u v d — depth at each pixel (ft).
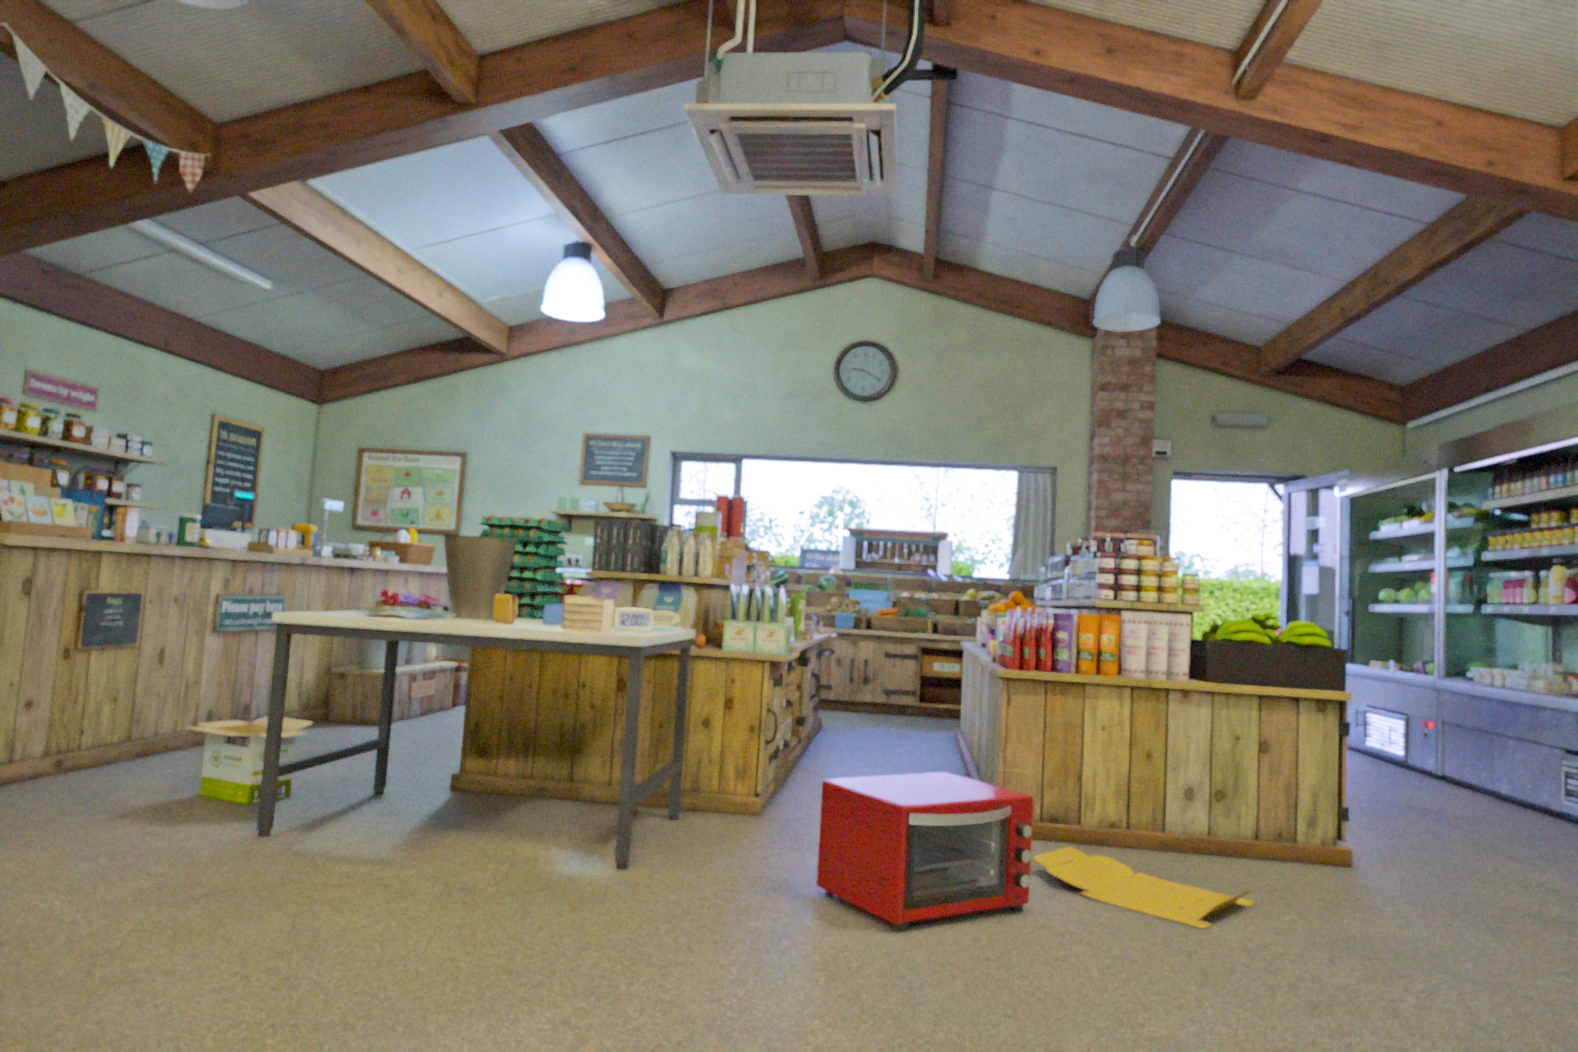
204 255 21.606
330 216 20.887
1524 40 13.425
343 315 26.914
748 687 13.159
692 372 29.861
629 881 9.716
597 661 13.416
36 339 21.107
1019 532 28.611
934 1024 6.826
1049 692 12.728
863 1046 6.425
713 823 12.350
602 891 9.348
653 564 15.019
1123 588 13.783
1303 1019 7.291
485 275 26.052
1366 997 7.801
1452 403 24.587
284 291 24.706
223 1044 5.948
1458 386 24.349
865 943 8.355
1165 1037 6.836
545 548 13.787
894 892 8.722
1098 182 21.233
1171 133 18.450
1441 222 18.259
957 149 21.810
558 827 11.687
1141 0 15.094
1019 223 24.642
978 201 24.136
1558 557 18.666
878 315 29.367
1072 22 15.888
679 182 23.104
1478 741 18.397
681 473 30.290
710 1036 6.439
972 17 16.081
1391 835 14.048
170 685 14.889
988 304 28.630
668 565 14.355
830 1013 6.905
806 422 29.341
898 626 25.686
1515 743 17.284
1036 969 7.986
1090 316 27.945
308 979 6.958
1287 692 12.312
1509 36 13.440
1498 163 14.968
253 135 17.365
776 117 15.160
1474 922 10.019
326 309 26.297
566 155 20.885
